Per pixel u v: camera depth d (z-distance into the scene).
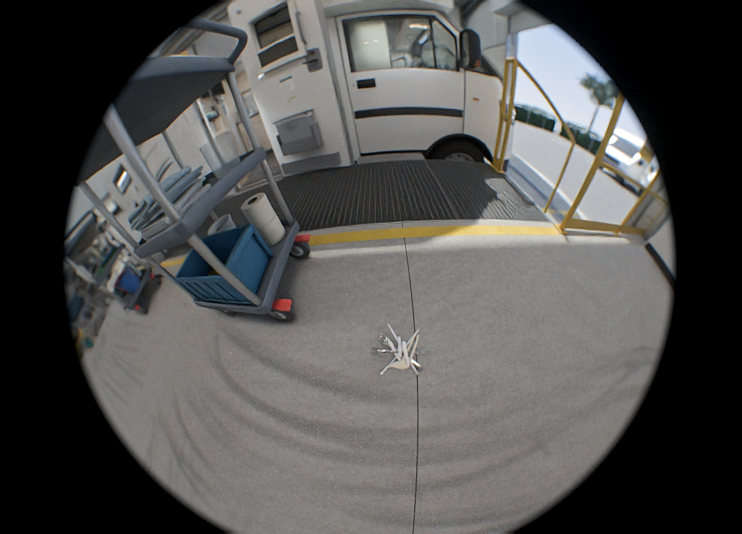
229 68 0.189
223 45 0.628
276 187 0.566
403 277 0.705
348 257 0.804
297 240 0.731
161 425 0.271
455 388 0.430
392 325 0.595
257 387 0.483
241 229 0.501
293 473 0.281
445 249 0.761
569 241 0.670
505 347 0.468
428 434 0.353
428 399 0.426
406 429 0.375
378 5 0.386
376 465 0.306
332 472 0.293
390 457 0.321
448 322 0.569
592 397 0.211
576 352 0.350
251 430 0.372
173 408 0.356
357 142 1.503
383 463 0.309
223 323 0.662
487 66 0.727
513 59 0.424
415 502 0.201
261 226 0.590
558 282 0.550
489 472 0.215
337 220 0.985
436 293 0.643
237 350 0.578
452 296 0.625
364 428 0.392
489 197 0.976
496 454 0.250
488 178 1.140
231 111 1.886
